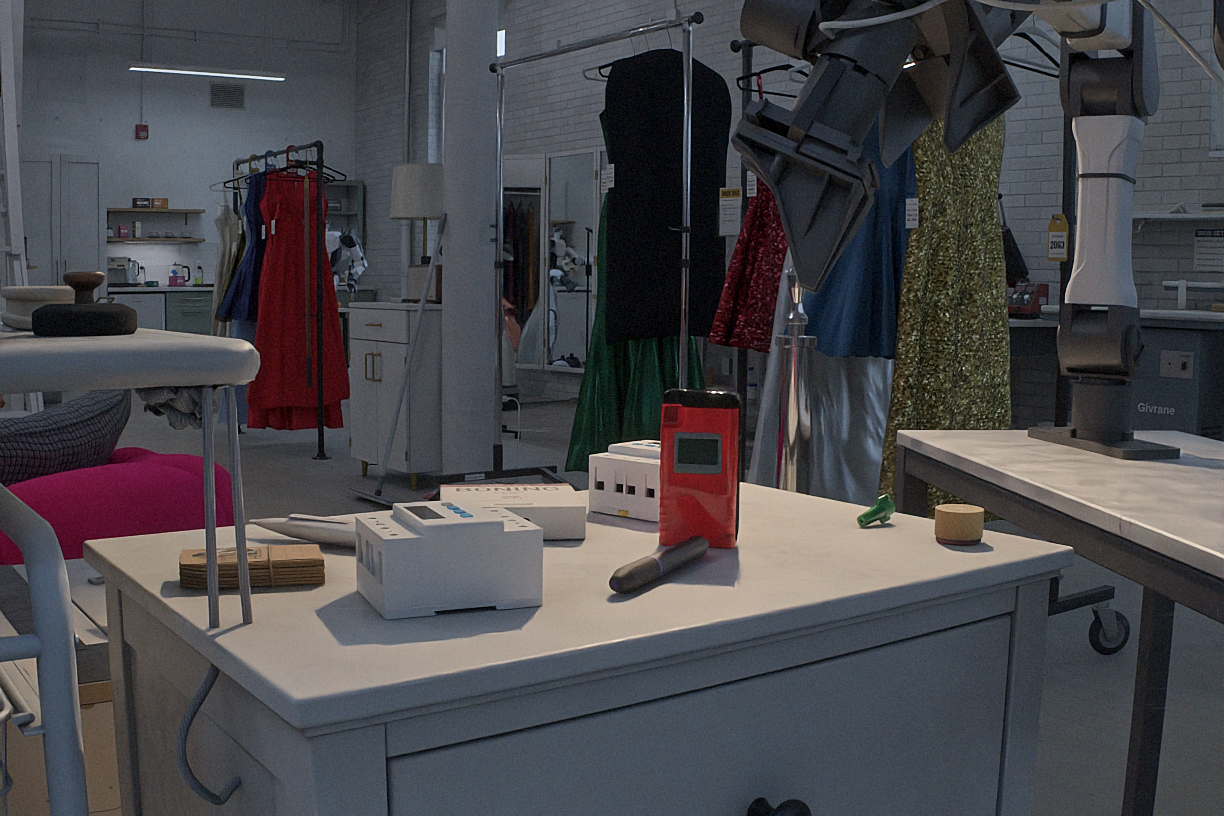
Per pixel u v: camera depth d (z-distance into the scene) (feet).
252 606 2.293
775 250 12.600
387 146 42.364
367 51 43.309
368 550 2.355
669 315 14.149
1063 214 9.904
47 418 6.875
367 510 17.695
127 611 2.697
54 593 2.040
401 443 19.263
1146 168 20.306
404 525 2.336
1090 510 3.158
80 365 1.960
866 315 11.153
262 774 2.093
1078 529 3.236
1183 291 18.920
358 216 43.594
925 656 2.688
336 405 23.986
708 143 14.269
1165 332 18.355
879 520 3.187
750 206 12.363
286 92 42.680
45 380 1.932
